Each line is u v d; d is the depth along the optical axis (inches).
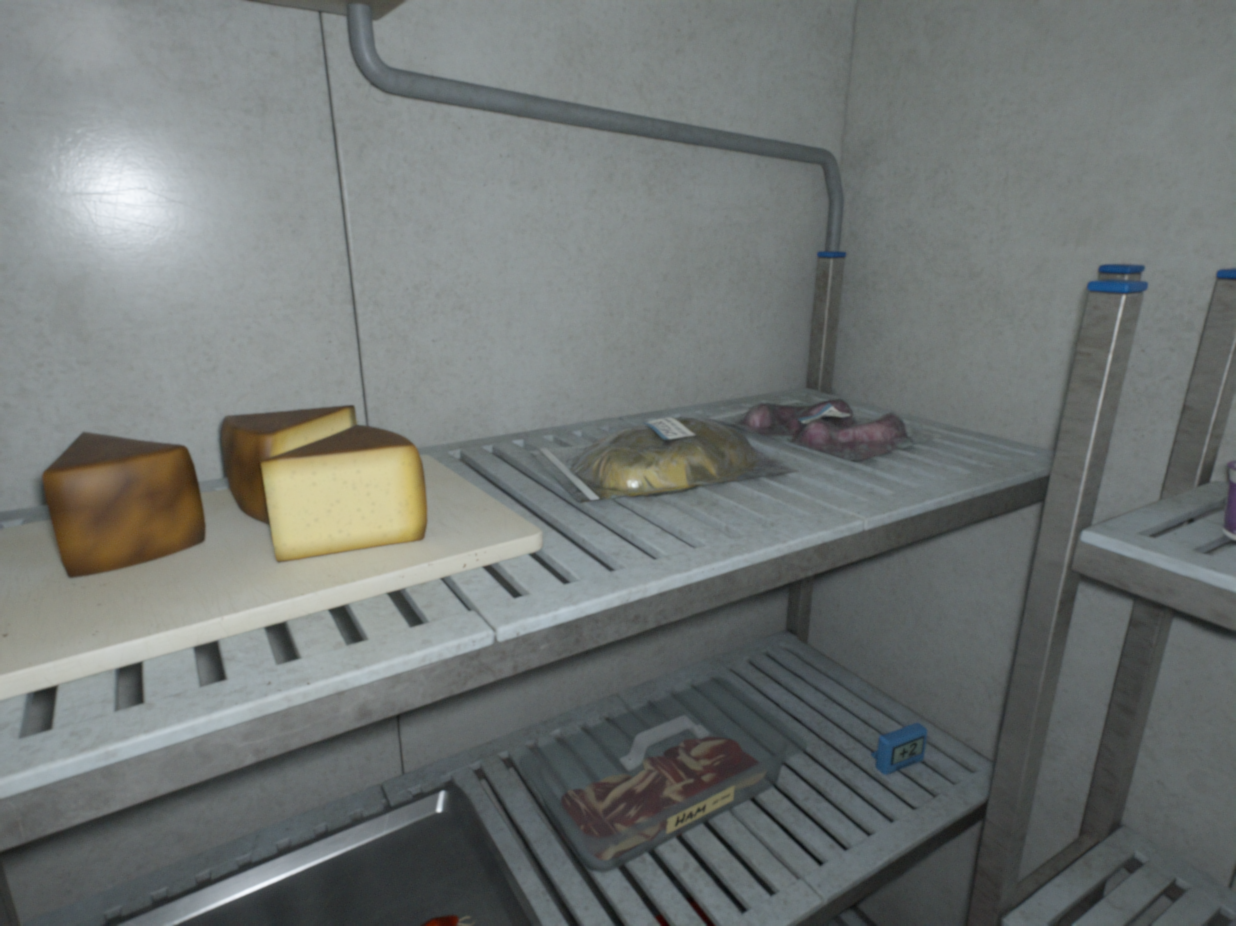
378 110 31.66
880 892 53.62
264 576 20.97
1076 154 34.89
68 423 28.93
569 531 25.90
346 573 21.14
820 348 45.81
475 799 37.31
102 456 20.98
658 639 48.87
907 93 41.53
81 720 16.06
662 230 40.62
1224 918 32.76
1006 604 41.50
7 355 27.46
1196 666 34.26
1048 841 41.89
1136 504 35.15
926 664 46.76
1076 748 39.59
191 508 22.30
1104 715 38.07
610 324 40.47
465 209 34.67
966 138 39.11
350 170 31.69
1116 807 35.62
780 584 25.22
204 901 31.47
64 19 25.93
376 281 33.43
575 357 39.86
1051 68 35.23
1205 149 30.92
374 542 22.66
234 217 29.95
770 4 40.43
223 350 30.99
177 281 29.52
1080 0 33.85
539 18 34.17
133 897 32.23
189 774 16.37
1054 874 34.55
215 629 18.80
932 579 45.31
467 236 35.05
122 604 19.49
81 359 28.60
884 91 42.70
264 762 36.77
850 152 45.27
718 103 40.36
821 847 34.64
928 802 37.33
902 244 43.26
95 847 33.72
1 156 25.99
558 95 35.57
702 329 43.91
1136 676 33.69
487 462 32.59
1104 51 33.36
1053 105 35.39
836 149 45.64
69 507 20.12
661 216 40.35
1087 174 34.64
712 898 32.05
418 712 40.64
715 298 43.80
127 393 29.65
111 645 17.67
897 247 43.57
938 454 33.98
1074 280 35.80
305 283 31.93
